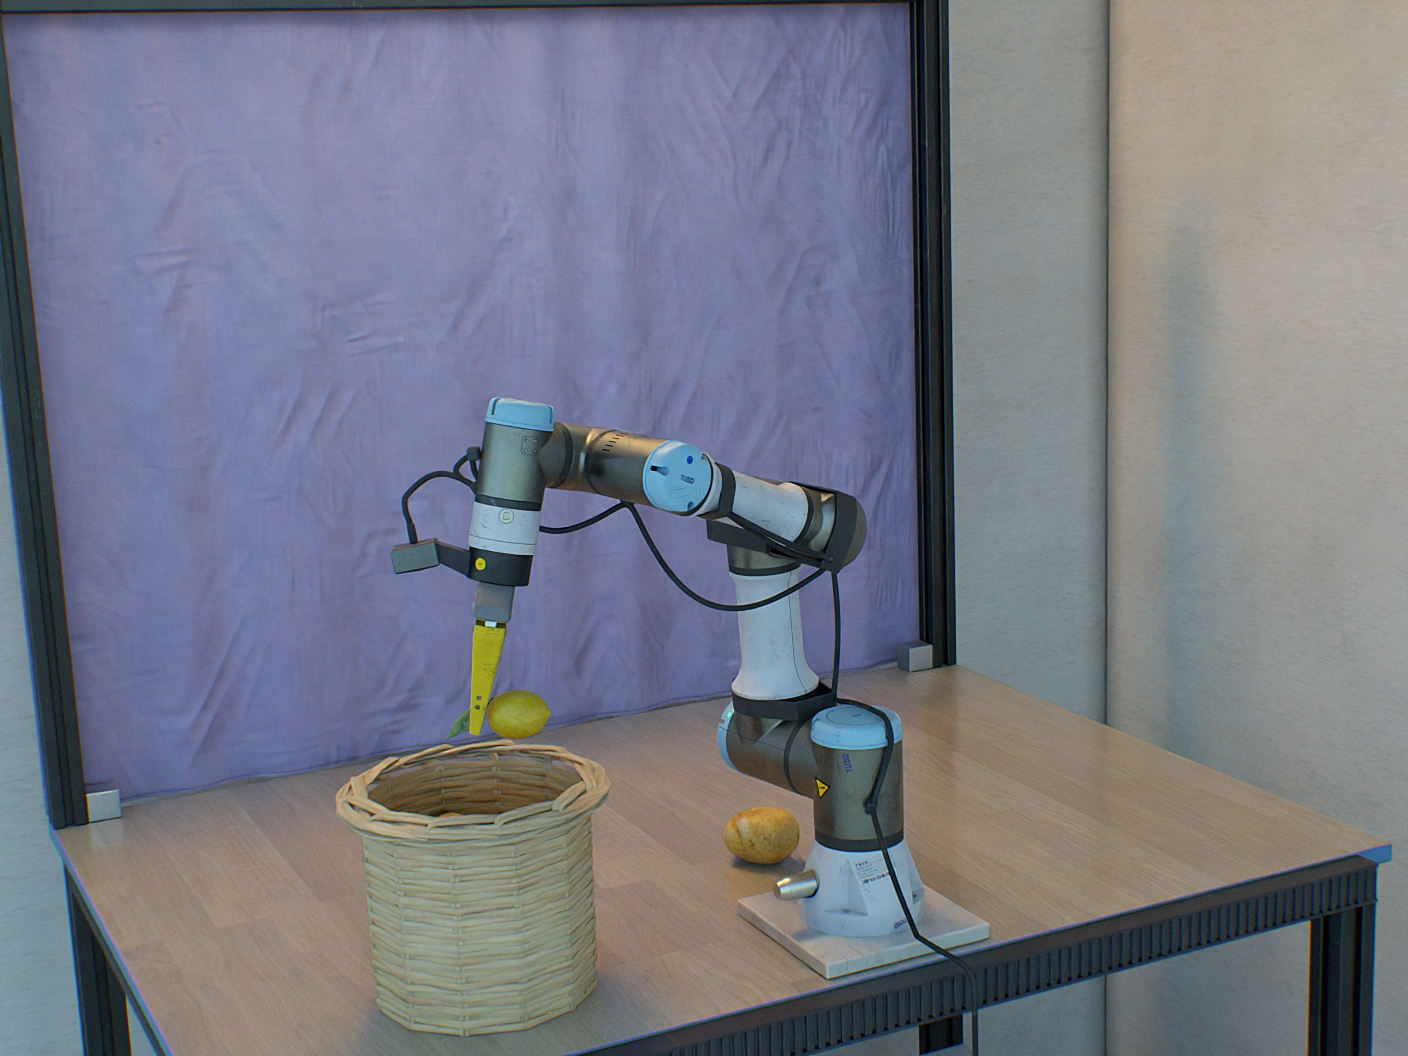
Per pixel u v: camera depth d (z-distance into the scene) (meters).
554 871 1.827
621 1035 1.812
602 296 2.656
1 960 2.558
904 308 2.880
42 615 2.353
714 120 2.687
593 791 1.851
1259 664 2.972
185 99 2.383
